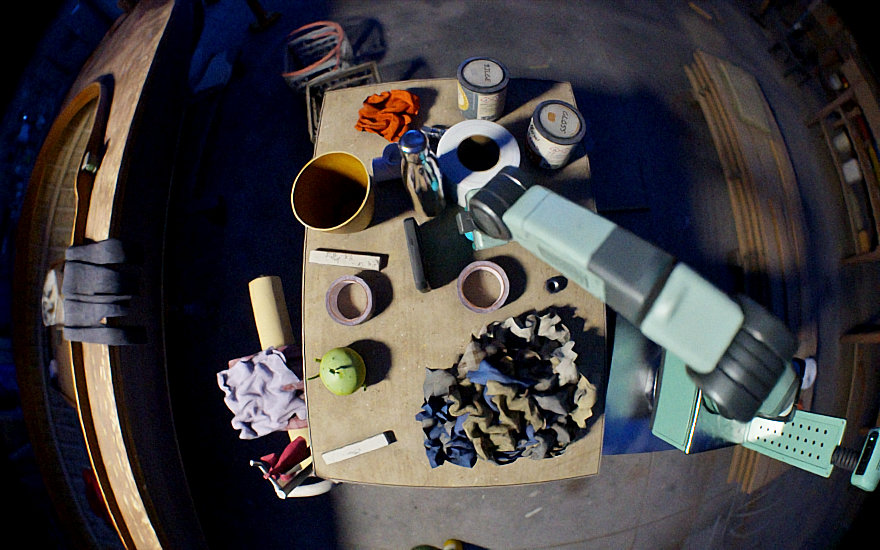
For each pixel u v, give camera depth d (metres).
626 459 1.268
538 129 0.556
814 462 0.221
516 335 0.610
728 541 1.095
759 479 0.892
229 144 1.569
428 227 0.670
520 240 0.373
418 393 0.631
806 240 1.029
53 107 1.013
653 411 0.659
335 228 0.514
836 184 1.353
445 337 0.642
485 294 0.648
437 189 0.540
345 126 0.710
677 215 1.399
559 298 0.641
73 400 0.739
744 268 1.235
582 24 1.576
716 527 1.136
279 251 1.464
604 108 1.486
